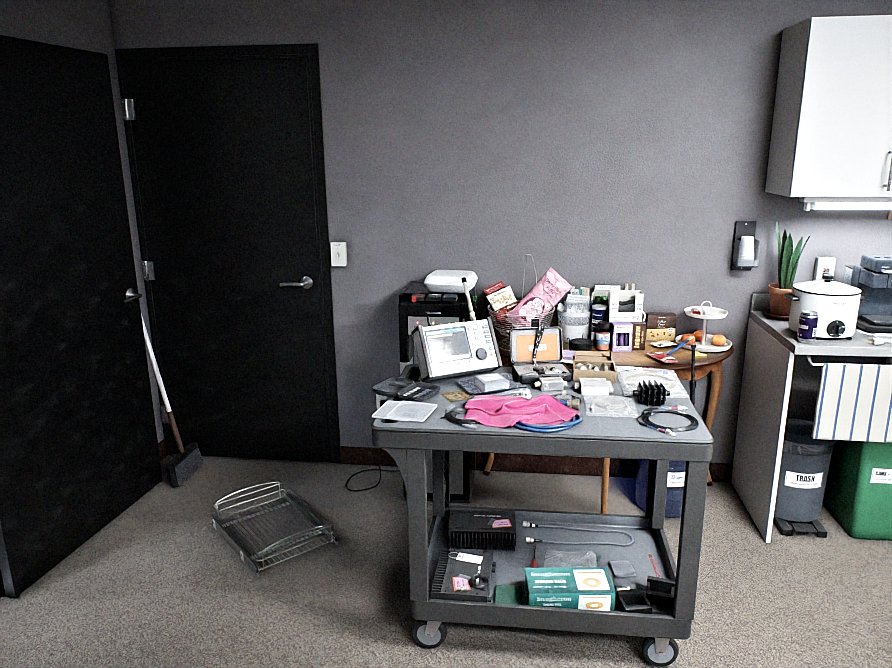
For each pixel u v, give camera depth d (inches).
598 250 128.88
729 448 135.90
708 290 128.37
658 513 103.85
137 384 130.27
